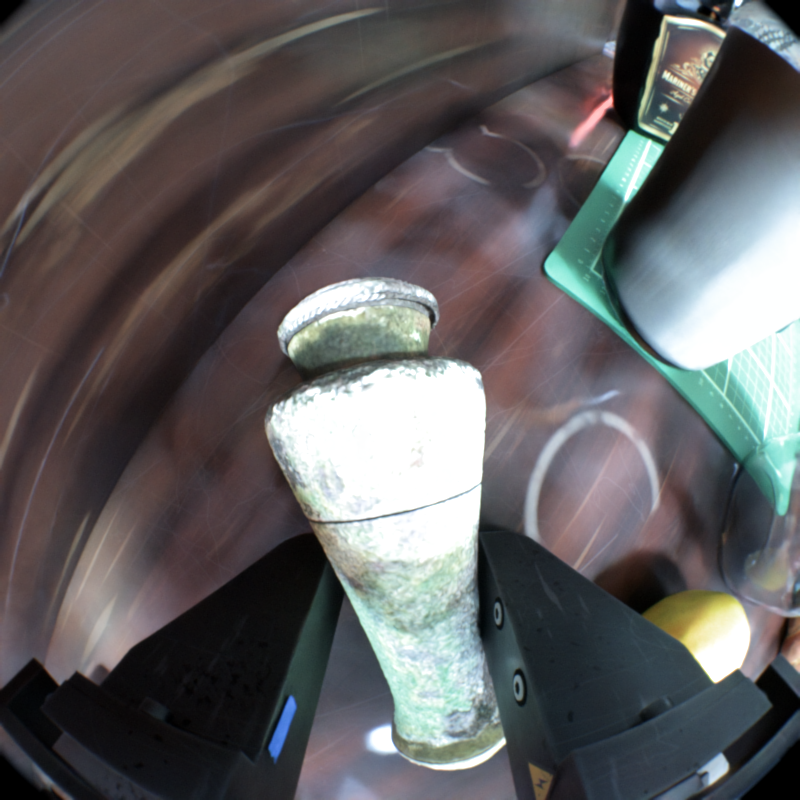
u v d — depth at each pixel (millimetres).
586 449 113
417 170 154
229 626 51
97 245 60
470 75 133
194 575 106
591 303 126
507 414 118
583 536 104
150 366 105
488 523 108
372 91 100
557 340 125
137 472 118
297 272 139
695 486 104
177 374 121
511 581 67
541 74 188
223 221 96
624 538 102
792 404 104
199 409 124
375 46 81
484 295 132
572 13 130
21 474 62
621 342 124
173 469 118
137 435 116
